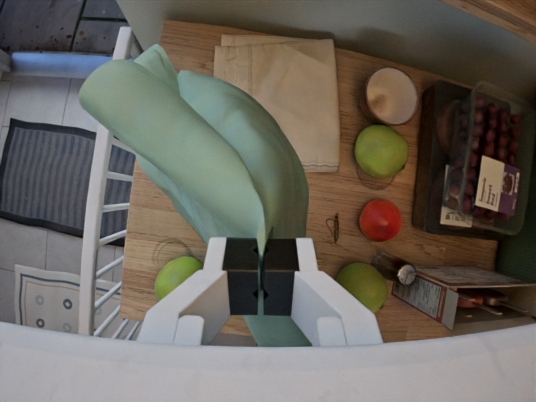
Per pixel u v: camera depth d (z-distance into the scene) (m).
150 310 0.077
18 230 1.261
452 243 0.501
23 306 1.259
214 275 0.090
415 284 0.427
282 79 0.457
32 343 0.057
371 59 0.479
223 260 0.096
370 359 0.058
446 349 0.059
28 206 1.256
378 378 0.054
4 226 1.252
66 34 1.261
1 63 1.148
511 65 0.420
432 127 0.446
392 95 0.464
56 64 1.255
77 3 1.260
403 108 0.453
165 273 0.403
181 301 0.080
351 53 0.475
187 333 0.072
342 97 0.475
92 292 0.544
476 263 0.508
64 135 1.266
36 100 1.255
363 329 0.073
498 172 0.389
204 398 0.051
